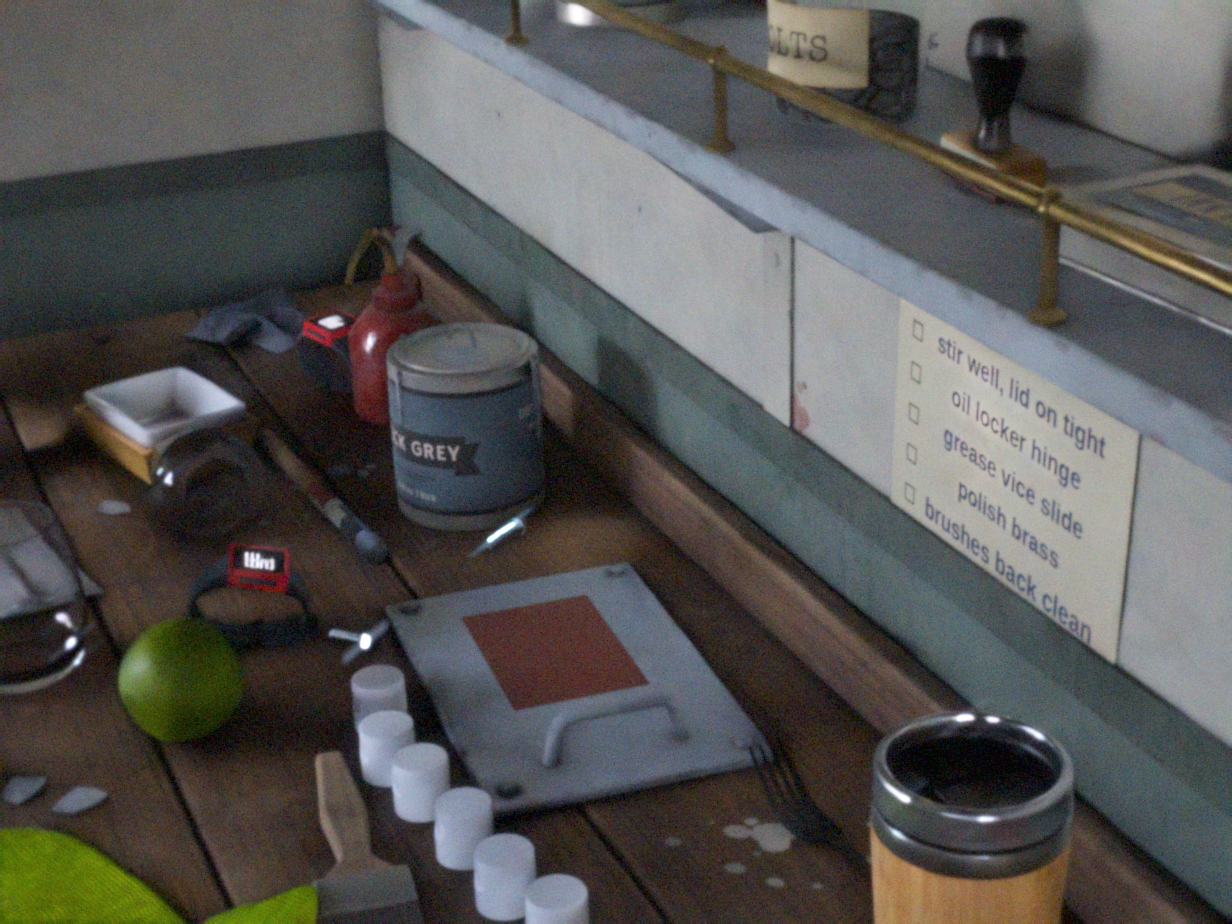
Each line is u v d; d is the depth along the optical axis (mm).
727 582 1362
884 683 1182
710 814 1130
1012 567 1064
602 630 1308
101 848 1117
